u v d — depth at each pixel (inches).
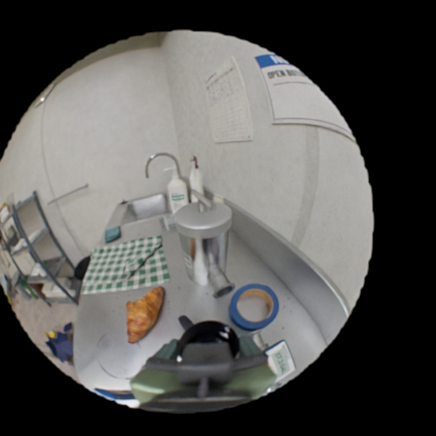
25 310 22.38
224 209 9.93
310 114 3.59
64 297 38.73
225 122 13.38
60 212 35.99
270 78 4.31
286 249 9.42
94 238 44.72
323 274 5.57
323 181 5.19
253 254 14.34
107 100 24.86
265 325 6.60
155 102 29.70
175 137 36.91
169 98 29.93
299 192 7.69
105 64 14.73
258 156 10.97
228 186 18.51
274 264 11.24
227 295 10.67
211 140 18.71
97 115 26.46
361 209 2.04
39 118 14.97
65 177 31.82
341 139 2.10
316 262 6.70
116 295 11.84
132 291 12.29
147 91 27.01
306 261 7.25
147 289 12.44
